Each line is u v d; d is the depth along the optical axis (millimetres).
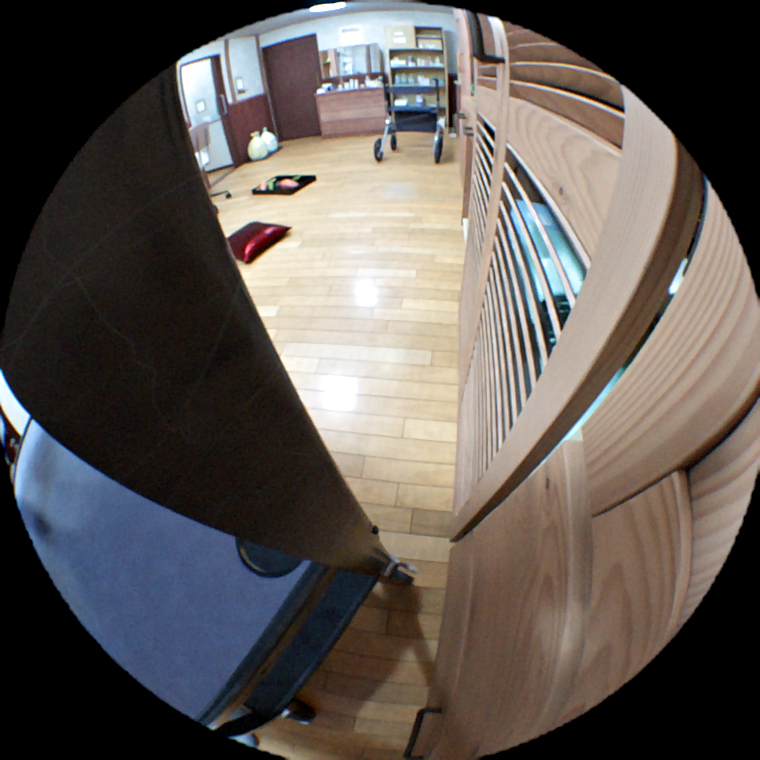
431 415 1062
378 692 579
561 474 186
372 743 451
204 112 2745
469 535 494
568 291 193
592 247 150
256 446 90
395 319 1331
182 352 56
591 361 156
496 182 427
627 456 111
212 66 1868
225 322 64
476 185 683
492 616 263
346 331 1311
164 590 212
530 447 253
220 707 137
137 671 136
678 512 69
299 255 1695
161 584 215
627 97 56
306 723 466
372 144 3172
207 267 54
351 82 3031
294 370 1215
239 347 71
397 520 874
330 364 1218
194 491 72
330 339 1292
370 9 1674
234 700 151
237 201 2419
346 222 1886
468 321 850
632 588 81
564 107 153
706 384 64
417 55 2602
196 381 62
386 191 2160
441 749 200
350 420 1074
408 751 257
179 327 54
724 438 57
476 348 668
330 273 1560
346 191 2221
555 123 165
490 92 381
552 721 76
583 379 167
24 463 285
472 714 194
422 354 1213
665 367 89
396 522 871
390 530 858
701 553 51
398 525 865
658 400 93
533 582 190
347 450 1012
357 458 994
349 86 3097
